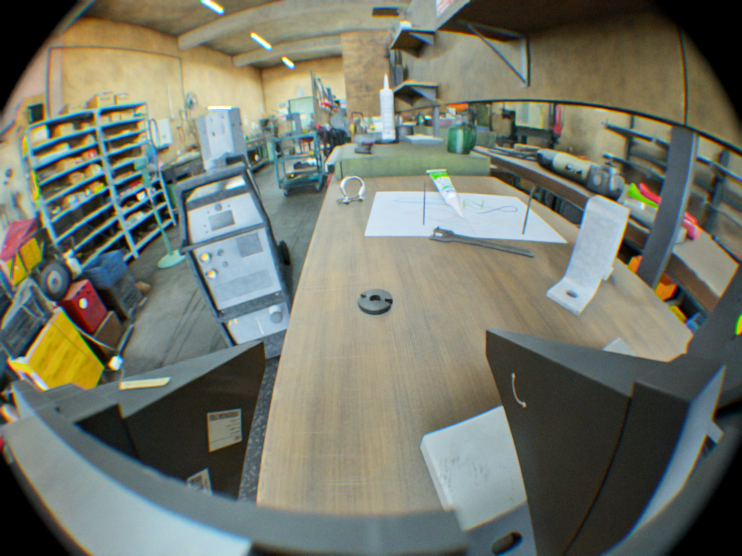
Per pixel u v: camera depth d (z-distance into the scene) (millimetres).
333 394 155
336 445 126
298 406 148
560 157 457
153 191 2638
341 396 154
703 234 261
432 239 318
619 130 1300
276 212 2948
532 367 64
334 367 173
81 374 726
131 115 1872
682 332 138
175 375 56
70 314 886
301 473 112
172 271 1974
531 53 325
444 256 286
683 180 129
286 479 108
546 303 209
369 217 394
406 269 268
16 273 654
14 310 369
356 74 1781
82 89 1019
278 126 7900
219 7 1714
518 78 404
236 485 60
